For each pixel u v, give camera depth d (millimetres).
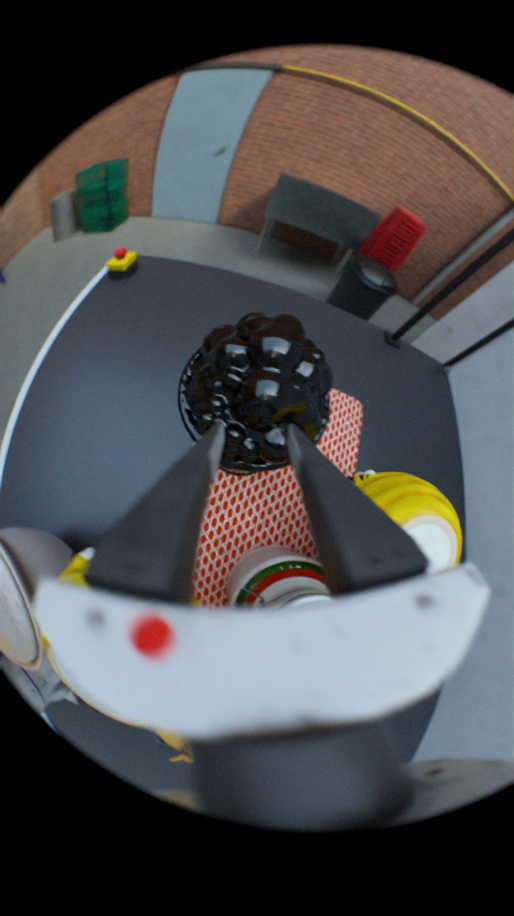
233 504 393
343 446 528
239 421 186
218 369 182
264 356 166
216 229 1749
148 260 439
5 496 153
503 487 561
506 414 597
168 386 399
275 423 186
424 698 393
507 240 301
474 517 631
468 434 731
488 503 596
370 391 622
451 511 253
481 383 702
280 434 205
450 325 1343
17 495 177
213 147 827
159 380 393
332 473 115
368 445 564
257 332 168
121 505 303
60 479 249
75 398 296
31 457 217
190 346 440
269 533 404
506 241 305
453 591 51
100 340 343
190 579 64
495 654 358
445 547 238
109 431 323
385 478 296
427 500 248
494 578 494
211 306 490
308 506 110
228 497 393
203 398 192
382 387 649
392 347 736
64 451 265
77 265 952
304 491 119
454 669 445
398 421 636
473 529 623
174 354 420
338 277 2243
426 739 301
